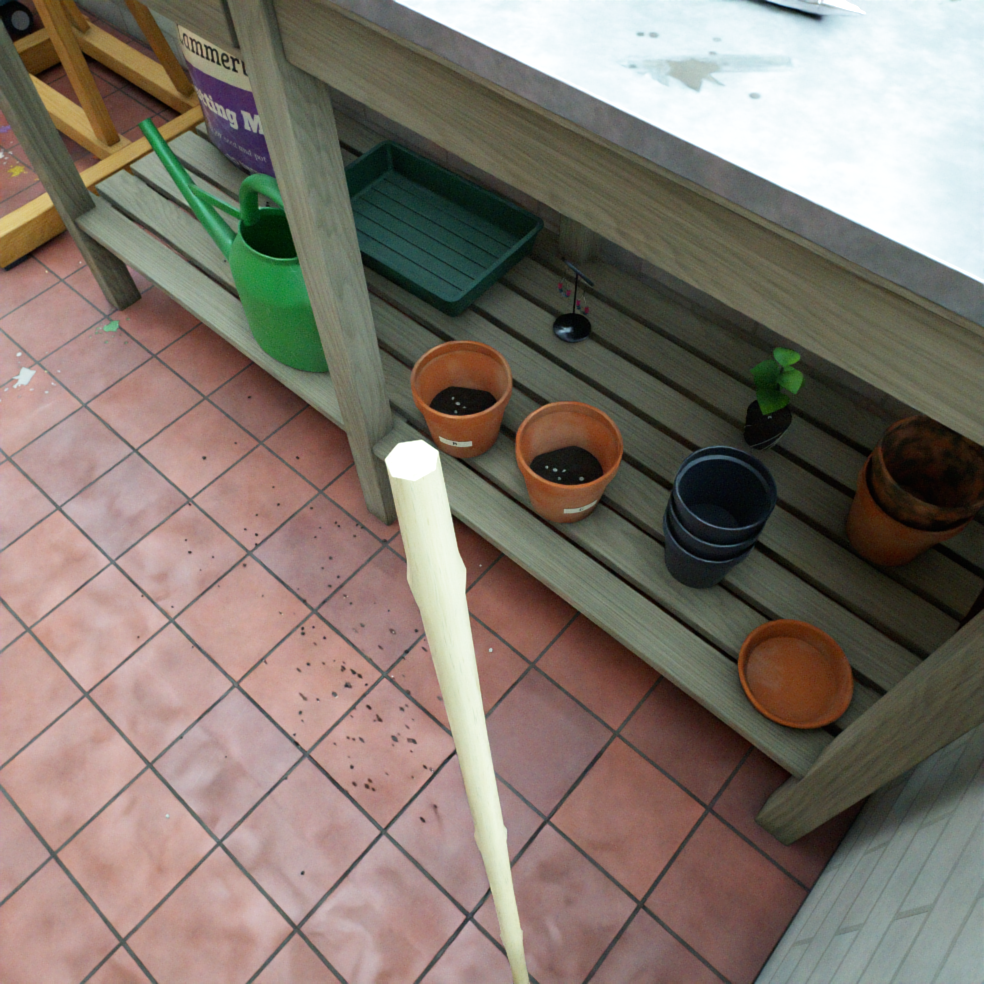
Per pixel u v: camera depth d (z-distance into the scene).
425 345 1.266
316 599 1.281
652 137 0.444
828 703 0.955
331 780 1.137
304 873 1.075
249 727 1.177
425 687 1.204
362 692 1.202
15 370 1.538
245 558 1.321
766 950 1.021
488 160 0.610
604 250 1.462
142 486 1.397
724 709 0.961
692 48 0.474
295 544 1.333
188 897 1.062
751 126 0.435
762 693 0.963
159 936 1.039
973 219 0.394
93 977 1.017
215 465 1.418
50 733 1.177
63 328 1.592
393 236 1.391
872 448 1.152
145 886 1.070
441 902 1.055
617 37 0.481
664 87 0.454
